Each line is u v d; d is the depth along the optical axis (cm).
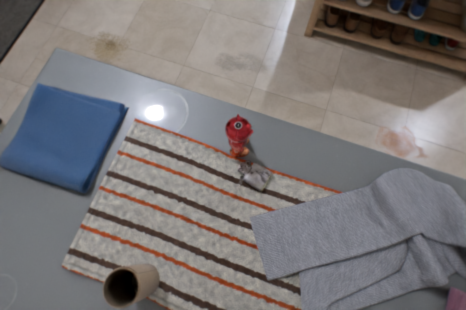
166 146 49.2
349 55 161.1
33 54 163.5
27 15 171.1
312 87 155.2
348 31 155.4
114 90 53.1
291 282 42.4
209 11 171.7
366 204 45.9
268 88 155.3
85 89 53.3
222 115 51.4
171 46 164.2
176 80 157.5
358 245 43.1
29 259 44.2
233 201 46.2
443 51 152.4
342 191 47.0
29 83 157.7
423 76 156.5
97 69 54.5
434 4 140.1
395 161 48.4
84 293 42.7
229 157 48.5
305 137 49.9
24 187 47.7
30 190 47.5
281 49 162.8
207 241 44.4
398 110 150.5
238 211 45.7
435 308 41.6
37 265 44.0
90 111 50.6
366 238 43.5
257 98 153.5
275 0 173.6
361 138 145.9
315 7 145.8
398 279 42.5
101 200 46.5
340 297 41.1
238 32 166.7
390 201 43.7
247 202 46.1
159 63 160.8
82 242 44.5
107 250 44.1
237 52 162.5
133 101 52.4
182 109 51.8
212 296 42.0
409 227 42.3
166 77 158.0
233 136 41.2
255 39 165.1
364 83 155.6
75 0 175.2
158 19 170.1
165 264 43.4
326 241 43.2
